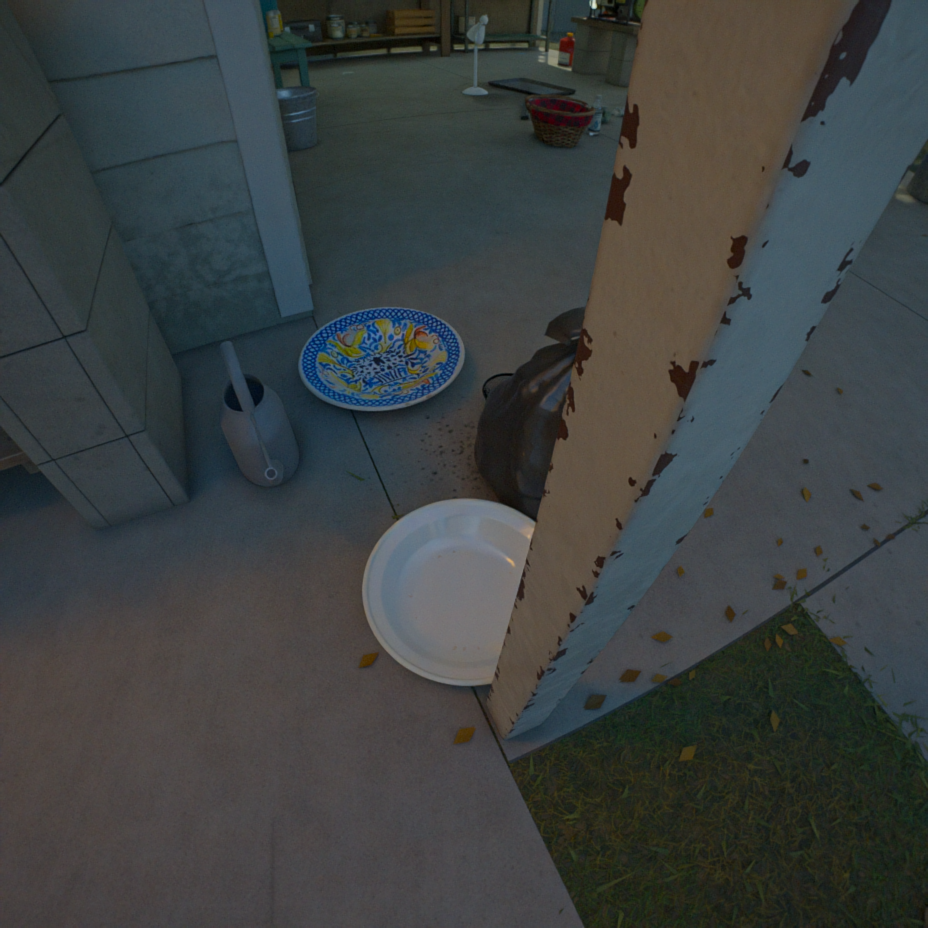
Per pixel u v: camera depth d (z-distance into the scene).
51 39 0.655
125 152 0.808
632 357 0.167
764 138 0.094
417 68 3.763
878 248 1.639
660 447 0.168
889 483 0.891
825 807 0.541
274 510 0.863
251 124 0.861
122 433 0.711
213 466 0.927
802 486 0.889
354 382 1.050
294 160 2.093
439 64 3.909
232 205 0.967
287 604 0.750
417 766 0.603
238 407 0.926
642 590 0.299
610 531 0.217
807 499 0.868
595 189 1.835
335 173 1.948
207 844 0.530
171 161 0.858
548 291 1.315
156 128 0.803
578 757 0.607
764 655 0.680
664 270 0.139
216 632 0.717
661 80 0.112
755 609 0.732
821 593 0.743
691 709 0.639
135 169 0.840
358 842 0.541
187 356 1.150
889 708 0.615
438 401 1.036
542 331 1.195
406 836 0.547
